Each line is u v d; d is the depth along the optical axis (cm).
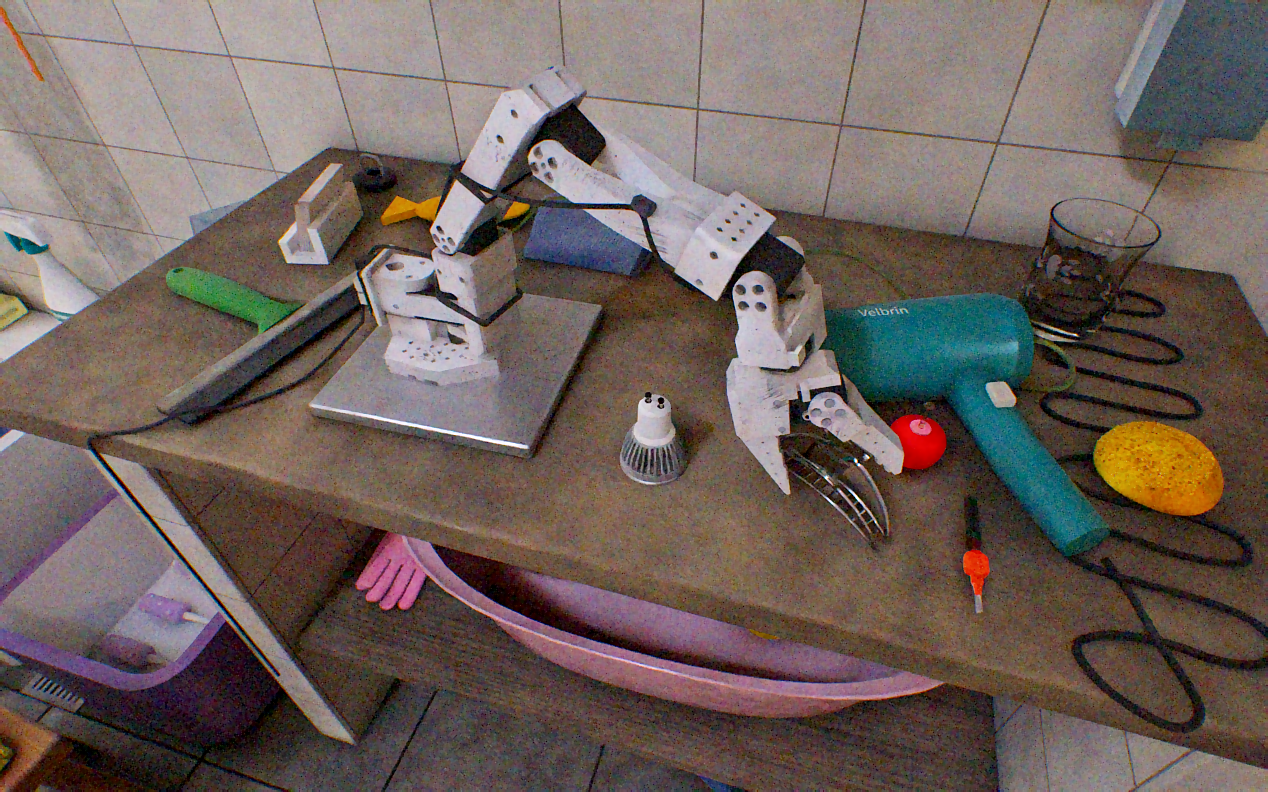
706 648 88.9
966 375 49.7
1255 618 40.4
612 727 82.2
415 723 114.0
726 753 80.0
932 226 73.9
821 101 68.7
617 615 92.3
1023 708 75.5
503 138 37.7
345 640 90.2
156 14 84.3
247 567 79.4
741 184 77.0
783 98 69.6
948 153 68.5
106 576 115.3
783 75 68.1
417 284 51.7
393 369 54.6
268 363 56.7
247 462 49.8
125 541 117.5
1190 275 67.8
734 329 61.4
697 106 72.6
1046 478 43.7
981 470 49.3
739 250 35.1
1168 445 45.8
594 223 71.1
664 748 80.4
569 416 53.3
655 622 91.5
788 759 79.6
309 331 59.9
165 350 59.1
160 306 63.8
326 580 94.4
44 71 95.7
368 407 52.1
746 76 69.2
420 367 53.1
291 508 84.6
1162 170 64.0
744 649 88.8
